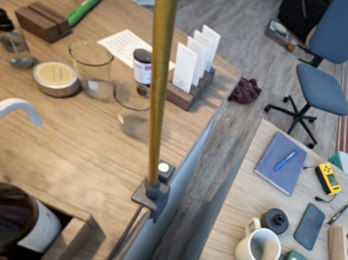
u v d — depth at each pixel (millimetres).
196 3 2096
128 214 304
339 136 2343
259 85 2033
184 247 1156
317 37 1465
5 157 257
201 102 451
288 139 761
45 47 335
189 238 1187
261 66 2178
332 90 1656
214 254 497
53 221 222
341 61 1673
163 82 149
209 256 490
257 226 485
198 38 374
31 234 184
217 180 1415
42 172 272
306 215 668
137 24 452
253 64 2125
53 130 297
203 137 664
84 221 245
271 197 641
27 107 150
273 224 563
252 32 2369
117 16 435
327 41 1504
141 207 300
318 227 672
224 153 1527
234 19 2305
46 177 272
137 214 296
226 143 1571
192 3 2065
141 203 314
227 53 2000
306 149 809
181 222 1201
